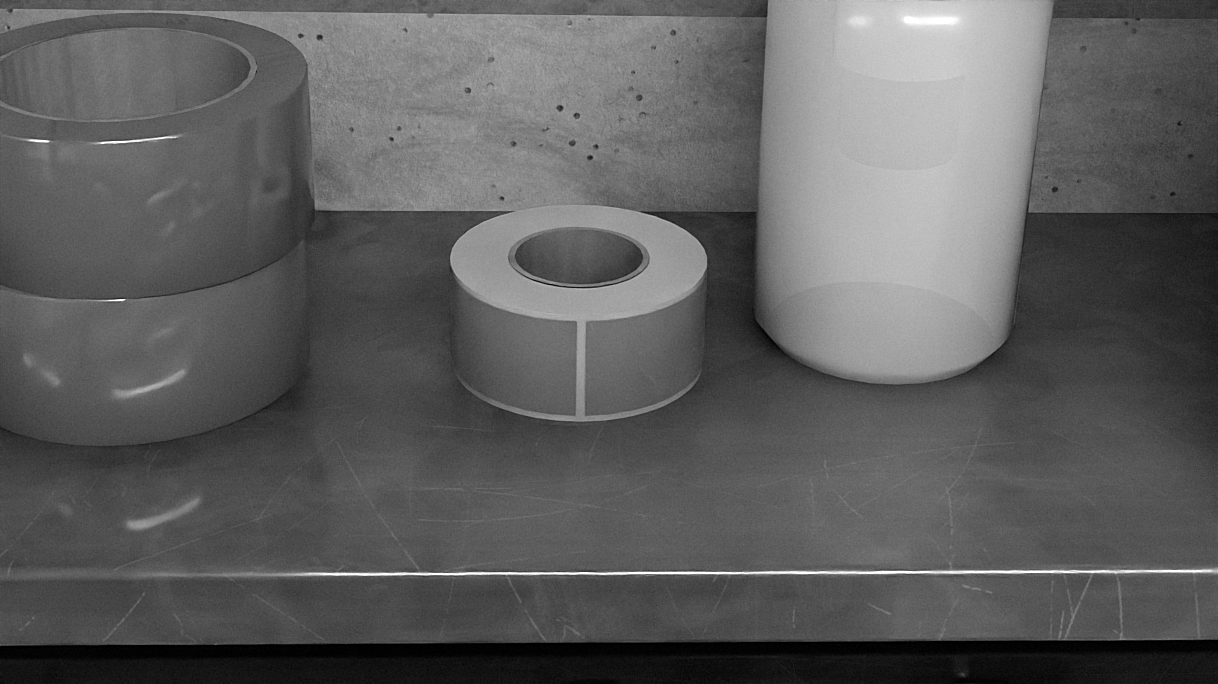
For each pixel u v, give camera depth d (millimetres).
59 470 589
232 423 614
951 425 621
